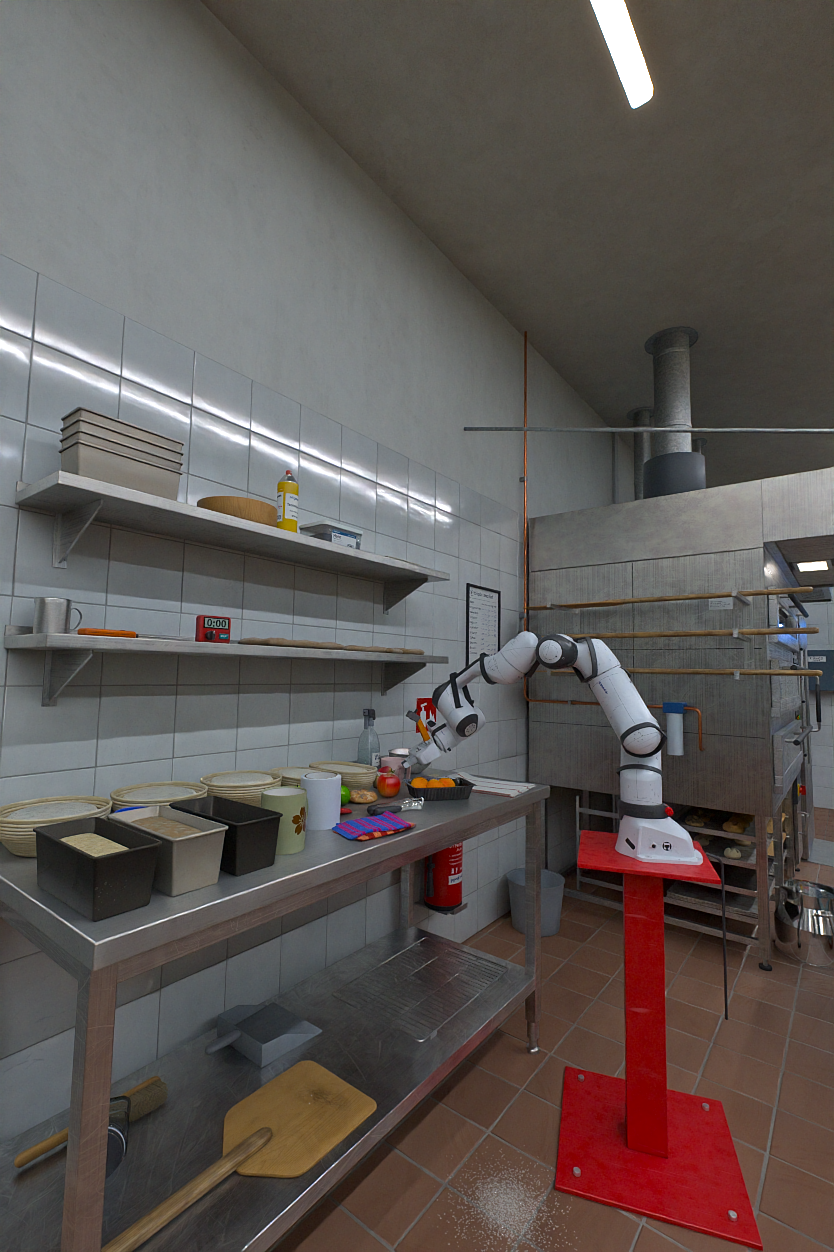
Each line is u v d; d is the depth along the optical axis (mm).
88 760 1389
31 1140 1205
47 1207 1057
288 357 1942
